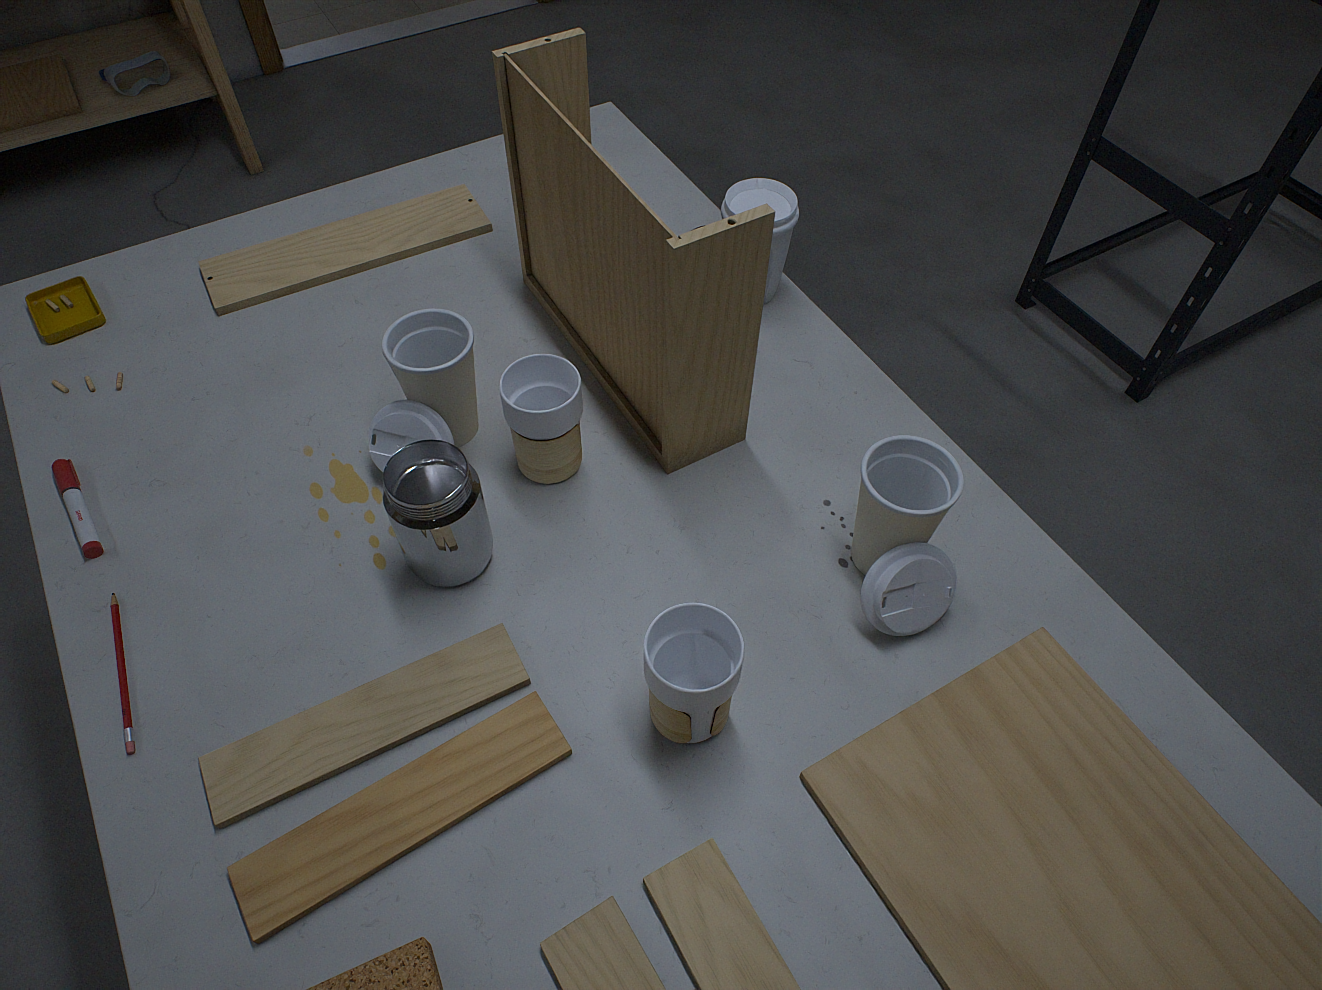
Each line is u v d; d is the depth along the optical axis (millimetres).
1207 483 1998
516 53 930
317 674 840
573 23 3188
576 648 858
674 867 730
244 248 1182
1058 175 2674
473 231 1213
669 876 726
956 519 950
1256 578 1853
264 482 972
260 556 916
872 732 799
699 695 706
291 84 2937
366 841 740
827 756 785
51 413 1028
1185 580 1849
